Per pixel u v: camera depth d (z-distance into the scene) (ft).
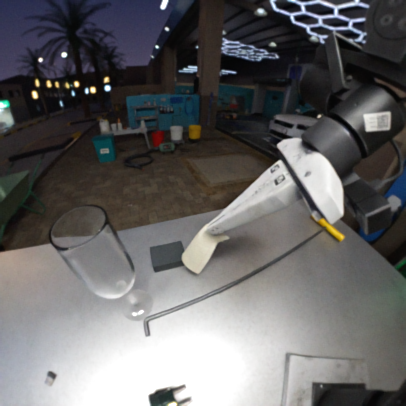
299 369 0.490
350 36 10.480
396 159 3.290
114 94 40.412
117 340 0.631
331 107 0.413
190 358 0.596
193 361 0.585
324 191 0.298
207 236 0.810
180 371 0.545
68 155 10.814
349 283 0.864
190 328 0.718
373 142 0.292
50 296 0.744
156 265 0.939
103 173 8.221
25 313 0.617
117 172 8.317
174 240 1.208
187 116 16.623
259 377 0.512
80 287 0.833
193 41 24.951
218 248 1.161
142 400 0.426
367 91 0.266
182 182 7.601
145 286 0.898
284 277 0.958
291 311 0.770
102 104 42.208
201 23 11.083
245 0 10.259
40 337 0.544
